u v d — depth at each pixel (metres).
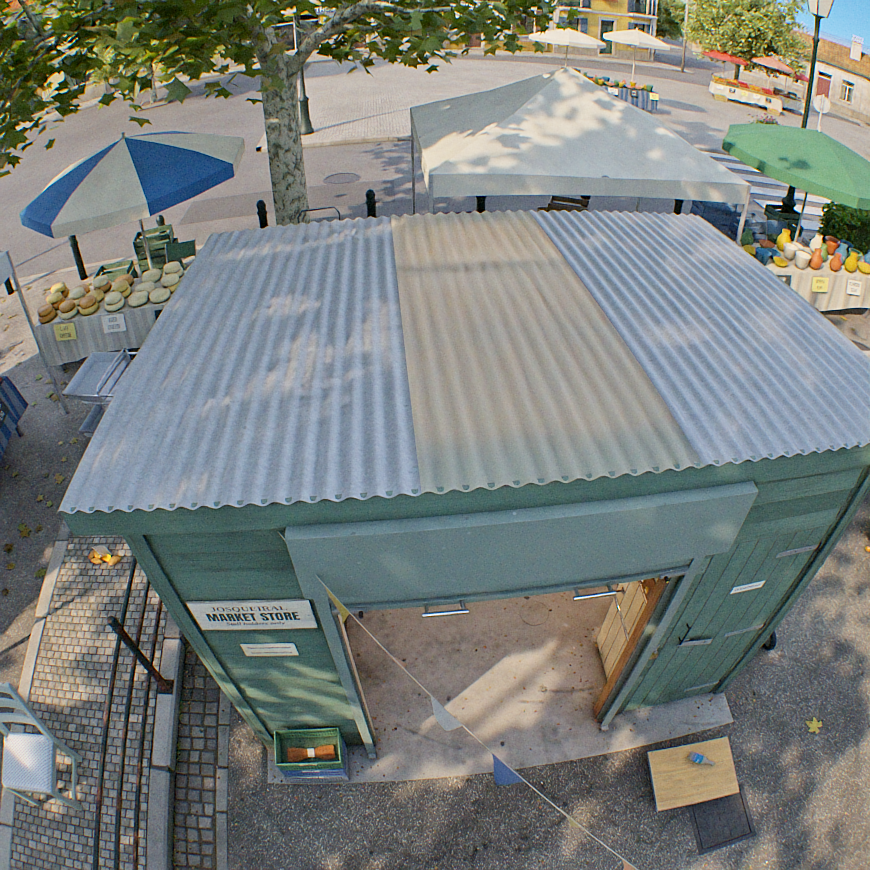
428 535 1.962
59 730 3.517
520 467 1.976
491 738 3.833
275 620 2.574
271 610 2.517
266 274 3.329
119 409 2.301
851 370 2.446
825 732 3.570
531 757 3.714
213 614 2.514
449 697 4.078
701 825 3.205
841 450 2.028
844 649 4.087
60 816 2.992
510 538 2.017
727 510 2.074
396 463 1.997
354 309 2.885
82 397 4.869
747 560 2.733
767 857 2.914
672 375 2.395
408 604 2.420
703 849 3.062
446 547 2.013
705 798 3.232
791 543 2.700
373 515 1.952
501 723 3.918
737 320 2.826
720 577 2.798
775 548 2.703
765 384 2.369
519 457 2.010
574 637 4.418
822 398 2.281
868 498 5.291
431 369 2.445
